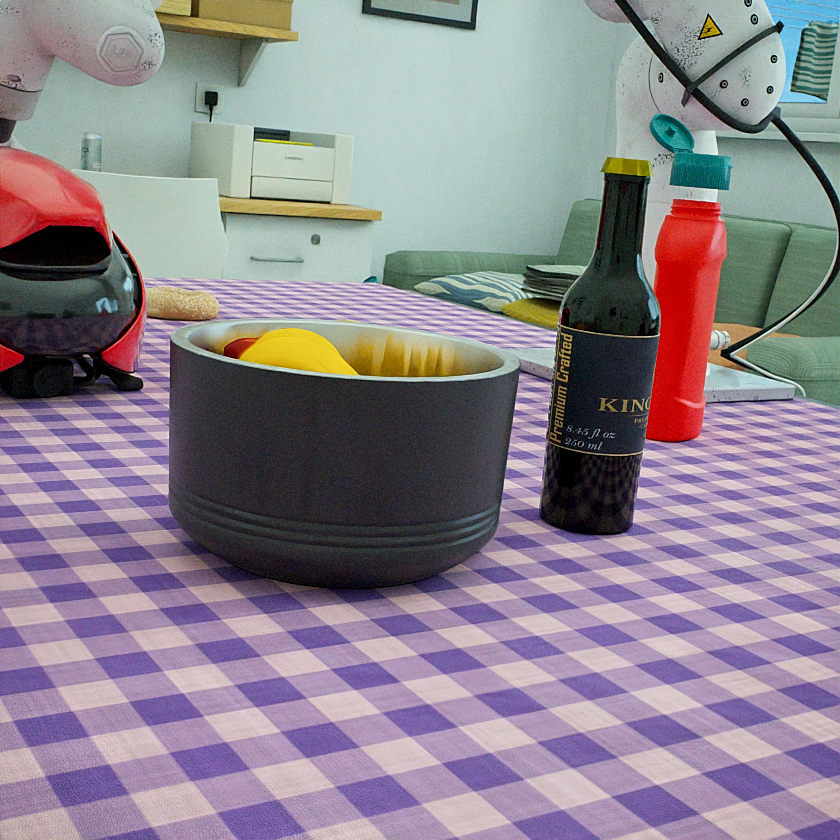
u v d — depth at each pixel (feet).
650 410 2.985
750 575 2.039
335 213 10.517
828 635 1.797
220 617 1.660
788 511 2.461
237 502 1.729
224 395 1.709
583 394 2.132
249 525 1.730
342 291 5.488
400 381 1.668
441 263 12.733
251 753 1.301
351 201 12.809
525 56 13.420
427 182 13.191
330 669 1.527
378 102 12.700
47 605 1.648
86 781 1.217
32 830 1.125
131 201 8.524
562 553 2.066
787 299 10.374
